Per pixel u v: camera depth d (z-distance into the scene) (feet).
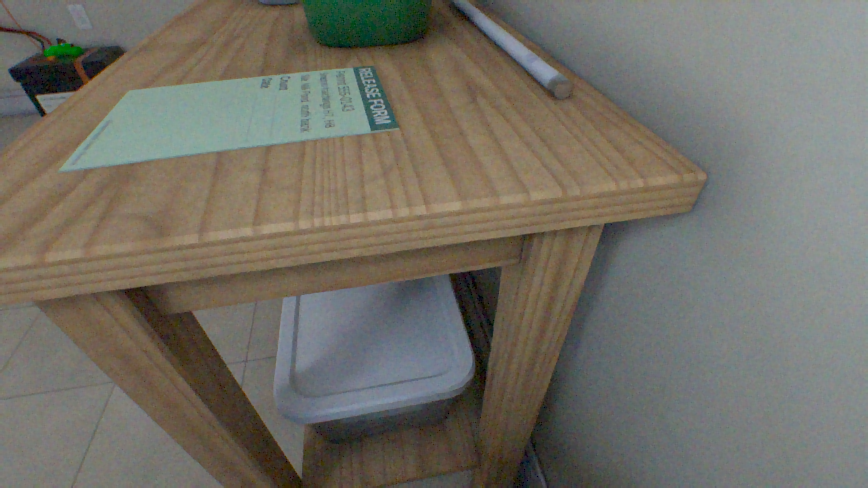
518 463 1.938
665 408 1.122
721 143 0.831
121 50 6.699
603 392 1.457
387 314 2.067
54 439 2.760
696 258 0.941
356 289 2.199
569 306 1.152
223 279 0.917
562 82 1.015
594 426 1.559
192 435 1.223
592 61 1.248
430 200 0.709
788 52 0.671
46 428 2.818
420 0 1.352
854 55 0.578
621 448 1.381
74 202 0.719
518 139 0.879
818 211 0.660
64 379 3.114
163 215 0.686
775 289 0.754
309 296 2.177
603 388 1.453
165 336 0.962
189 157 0.837
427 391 1.741
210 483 2.555
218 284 0.924
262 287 0.956
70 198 0.729
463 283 3.514
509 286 1.197
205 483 2.555
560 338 1.256
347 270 0.972
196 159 0.830
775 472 0.799
